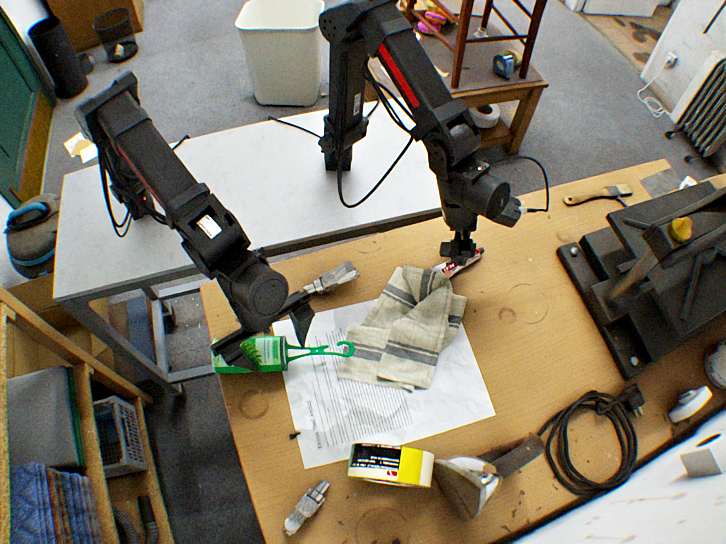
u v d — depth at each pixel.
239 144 1.008
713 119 2.082
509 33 2.754
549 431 0.723
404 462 0.584
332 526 0.640
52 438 0.902
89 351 1.476
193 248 0.552
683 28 2.159
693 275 0.719
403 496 0.668
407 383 0.753
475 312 0.830
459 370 0.774
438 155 0.649
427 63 0.619
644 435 0.715
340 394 0.747
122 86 0.510
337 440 0.709
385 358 0.767
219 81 2.383
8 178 1.642
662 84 2.486
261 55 1.980
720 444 0.439
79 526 0.779
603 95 2.497
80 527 0.779
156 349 1.421
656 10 3.278
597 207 0.966
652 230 0.612
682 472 0.520
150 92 2.341
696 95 2.079
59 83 2.218
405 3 1.923
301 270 0.859
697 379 0.767
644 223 0.774
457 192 0.676
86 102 0.487
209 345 1.650
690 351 0.798
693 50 2.152
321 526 0.640
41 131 2.072
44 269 1.376
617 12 3.066
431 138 0.650
